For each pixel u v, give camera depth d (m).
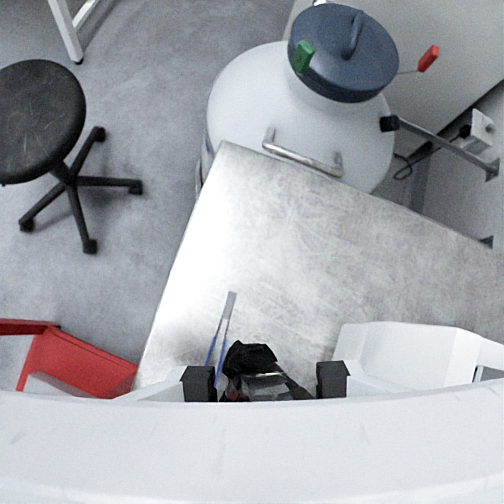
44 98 0.781
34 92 0.780
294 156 0.658
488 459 0.055
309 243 0.442
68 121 0.781
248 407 0.085
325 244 0.445
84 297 1.255
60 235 1.277
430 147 1.436
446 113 1.148
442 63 0.953
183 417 0.081
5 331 0.816
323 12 0.607
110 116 1.376
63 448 0.066
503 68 0.869
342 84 0.590
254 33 1.534
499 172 0.944
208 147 0.868
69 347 1.081
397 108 1.225
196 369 0.133
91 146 1.269
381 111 0.793
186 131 1.409
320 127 0.716
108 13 1.456
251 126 0.765
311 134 0.727
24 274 1.234
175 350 0.401
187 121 1.416
